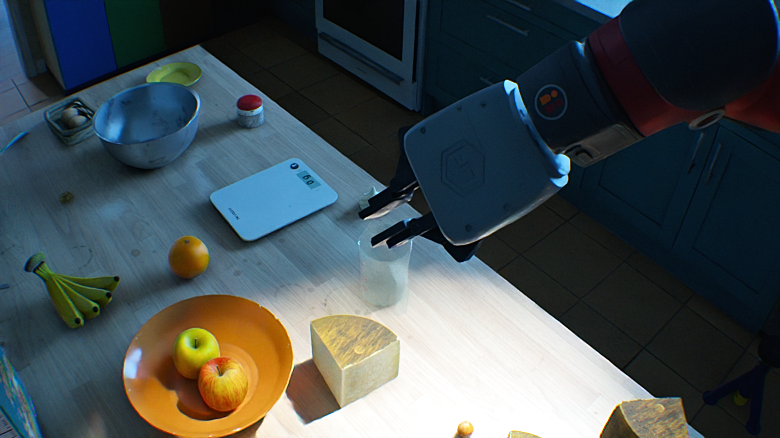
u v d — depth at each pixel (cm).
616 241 260.3
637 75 40.3
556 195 280.5
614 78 41.2
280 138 150.8
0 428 73.8
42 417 95.2
